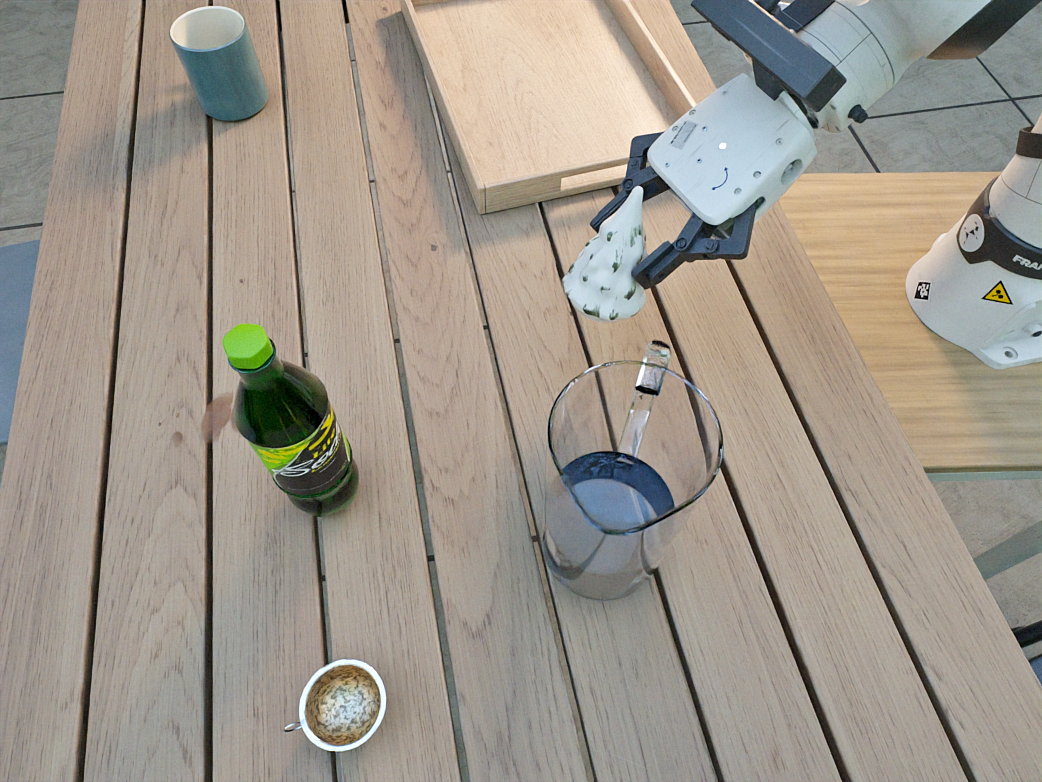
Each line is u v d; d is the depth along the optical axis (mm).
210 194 820
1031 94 2071
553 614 1305
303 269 751
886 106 2033
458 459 643
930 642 568
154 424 656
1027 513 1416
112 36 946
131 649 557
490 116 868
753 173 545
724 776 519
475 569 592
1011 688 551
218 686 544
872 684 552
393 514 616
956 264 756
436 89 858
